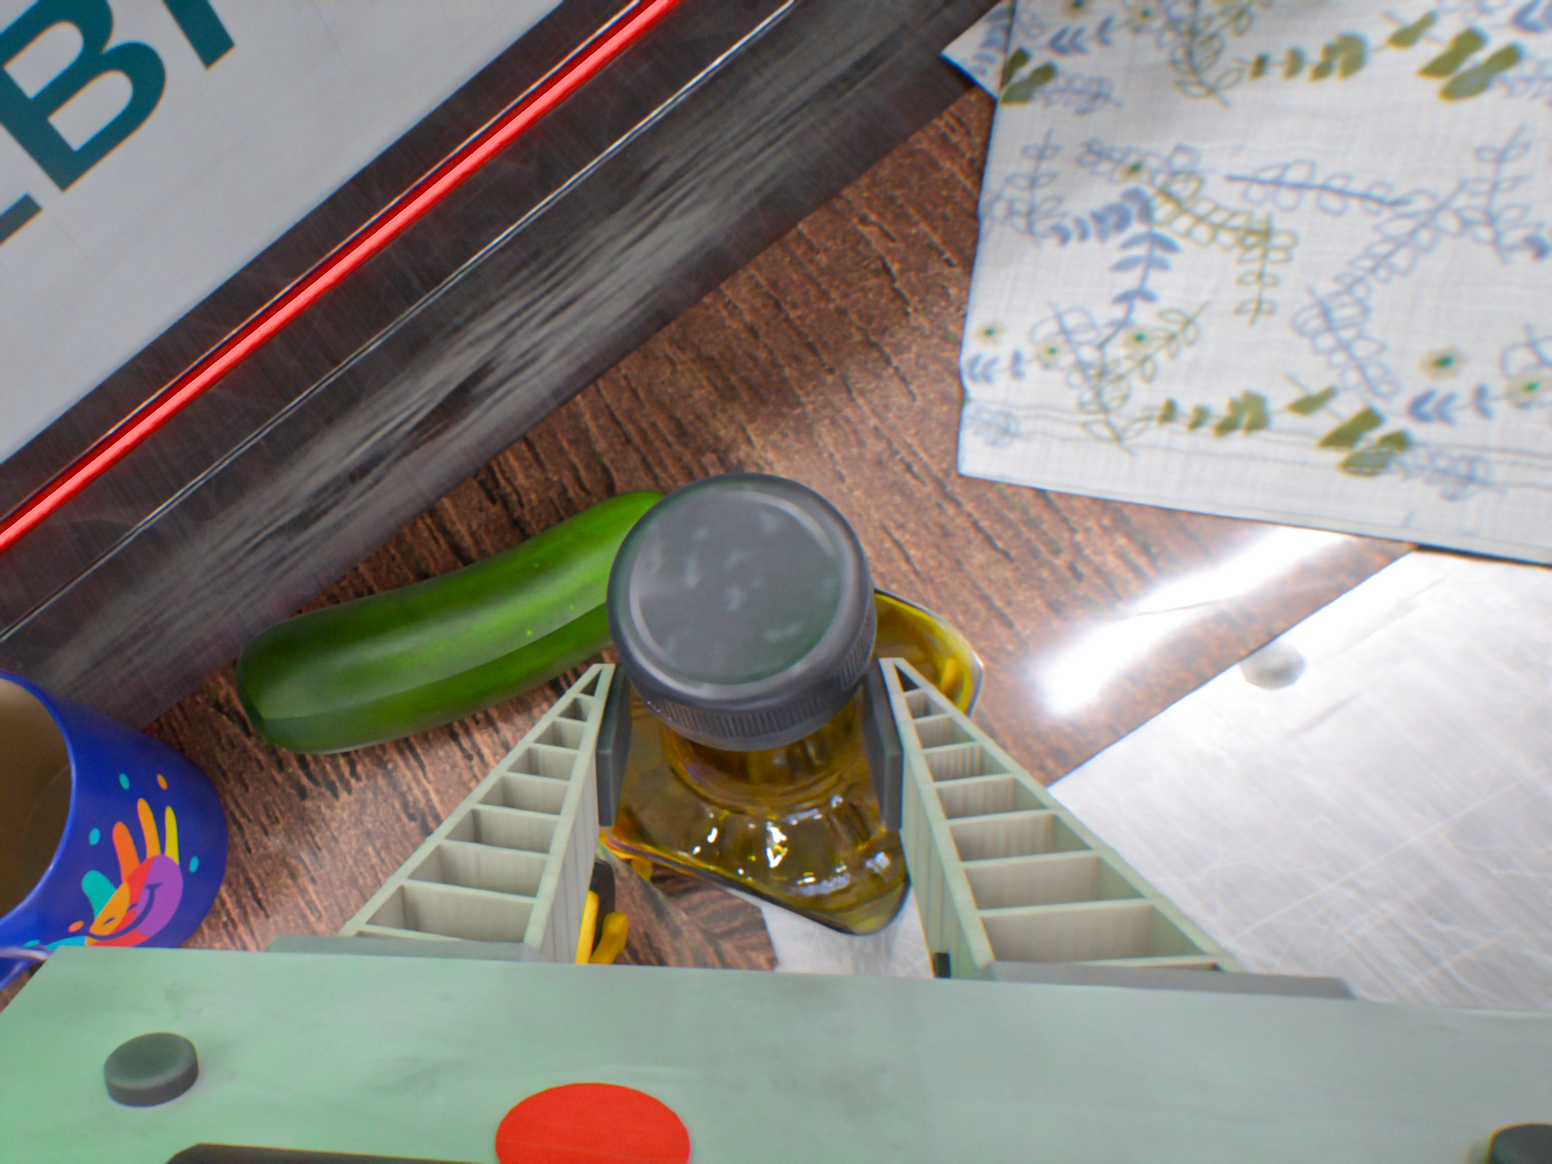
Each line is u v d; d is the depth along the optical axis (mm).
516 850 142
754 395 453
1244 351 405
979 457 422
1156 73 431
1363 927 368
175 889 443
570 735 177
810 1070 85
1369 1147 75
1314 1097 79
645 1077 86
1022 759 400
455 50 327
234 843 474
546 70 511
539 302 489
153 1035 92
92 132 291
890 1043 87
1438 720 374
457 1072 88
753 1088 84
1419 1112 78
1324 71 416
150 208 315
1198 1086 81
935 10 467
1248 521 397
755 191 473
